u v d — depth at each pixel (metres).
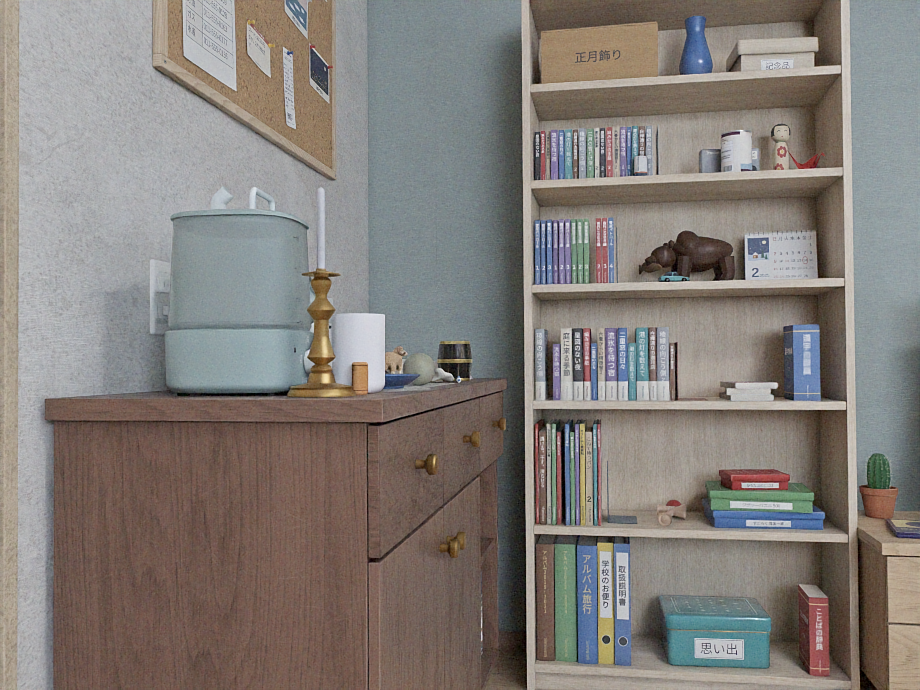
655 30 2.230
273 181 1.900
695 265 2.321
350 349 1.189
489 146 2.576
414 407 1.194
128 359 1.324
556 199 2.412
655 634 2.450
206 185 1.585
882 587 1.939
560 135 2.320
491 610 2.200
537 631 2.254
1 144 1.055
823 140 2.310
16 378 1.069
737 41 2.228
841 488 2.163
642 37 2.236
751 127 2.429
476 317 2.574
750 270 2.340
